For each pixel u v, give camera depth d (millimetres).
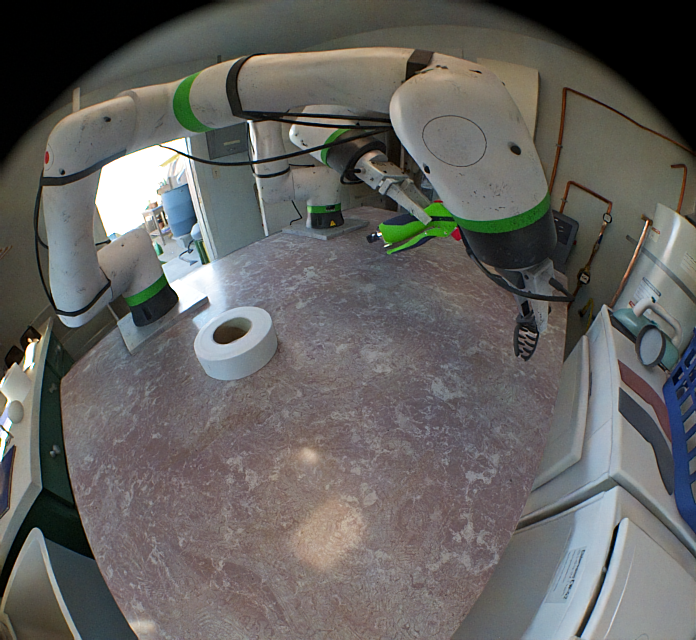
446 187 149
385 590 253
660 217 325
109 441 363
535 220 143
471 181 129
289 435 377
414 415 394
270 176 641
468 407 401
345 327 517
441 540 286
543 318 286
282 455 358
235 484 331
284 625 226
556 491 428
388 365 454
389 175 313
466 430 376
